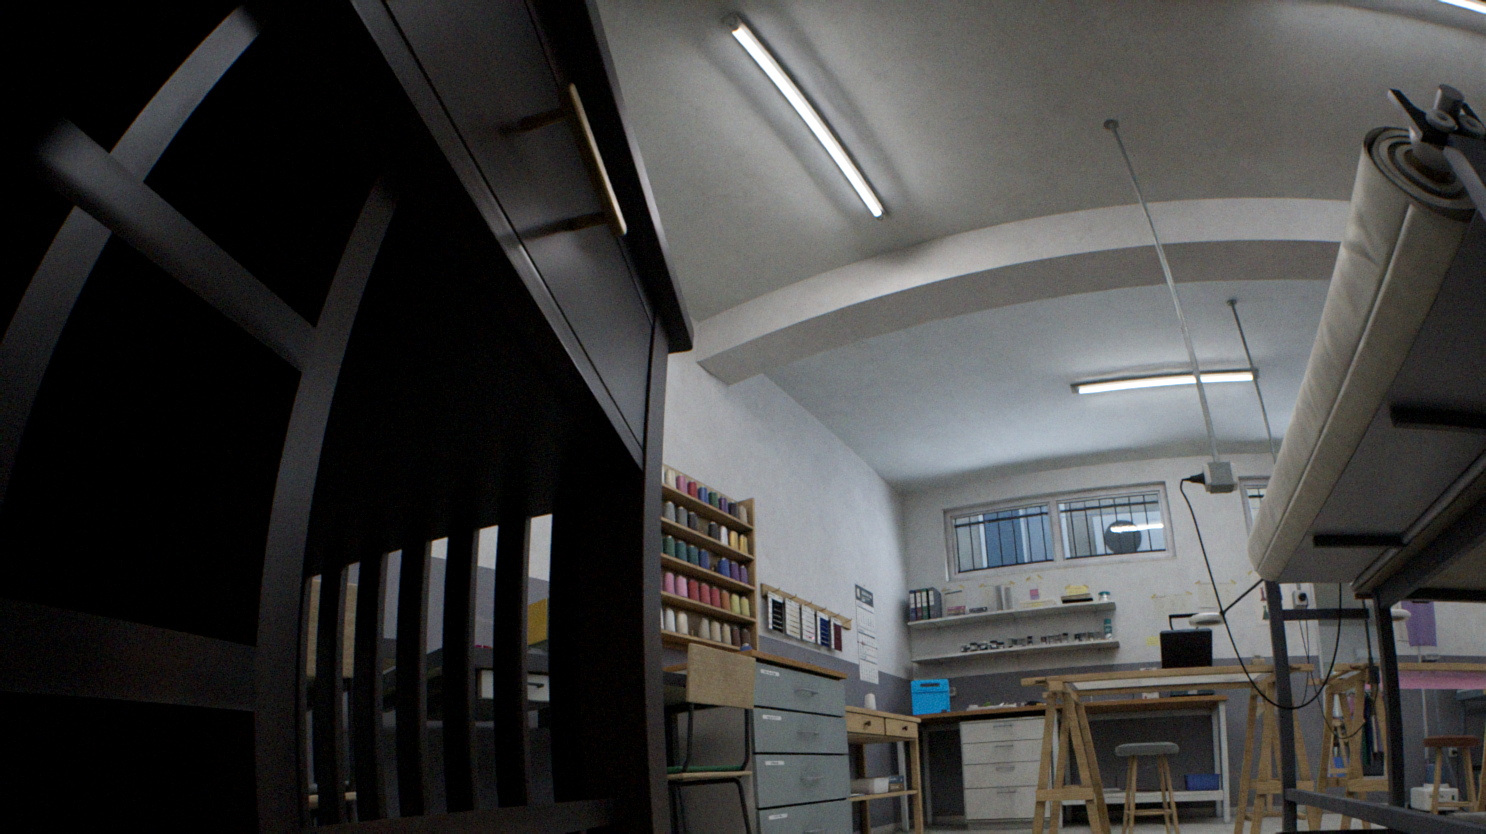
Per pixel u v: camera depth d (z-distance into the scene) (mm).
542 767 2125
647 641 531
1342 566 1348
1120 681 3046
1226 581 4518
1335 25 633
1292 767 1638
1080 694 3365
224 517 133
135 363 77
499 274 229
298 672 529
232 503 133
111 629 80
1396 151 269
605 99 234
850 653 4445
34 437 63
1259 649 4485
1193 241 1848
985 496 5167
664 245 423
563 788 560
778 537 3582
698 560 2836
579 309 322
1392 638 1416
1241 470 4336
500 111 157
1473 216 246
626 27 898
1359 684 2350
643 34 947
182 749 139
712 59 1127
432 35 83
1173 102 1267
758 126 1497
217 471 131
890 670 5102
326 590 522
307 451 146
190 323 80
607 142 277
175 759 139
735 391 3119
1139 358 3193
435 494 446
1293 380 3133
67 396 63
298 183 106
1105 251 2008
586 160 223
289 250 122
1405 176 280
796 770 2658
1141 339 2990
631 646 521
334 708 537
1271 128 1257
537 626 1664
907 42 1125
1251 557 1547
